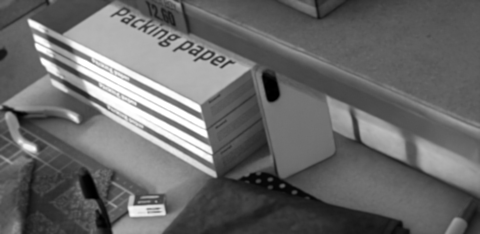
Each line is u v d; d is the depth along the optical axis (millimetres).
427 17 916
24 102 1707
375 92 873
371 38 908
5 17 1924
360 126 1485
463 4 920
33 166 1588
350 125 1499
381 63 883
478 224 1363
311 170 1485
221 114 1468
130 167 1554
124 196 1508
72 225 1483
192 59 1513
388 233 1351
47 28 1632
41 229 1488
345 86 896
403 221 1389
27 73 1991
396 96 857
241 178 1494
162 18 1032
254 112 1506
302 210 1387
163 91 1487
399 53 888
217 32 985
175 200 1489
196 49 1528
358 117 1477
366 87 877
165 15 1025
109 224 1334
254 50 959
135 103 1558
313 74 917
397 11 929
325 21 937
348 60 893
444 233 1362
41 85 1731
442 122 835
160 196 1474
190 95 1457
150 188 1515
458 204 1393
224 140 1487
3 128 1664
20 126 1660
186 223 1405
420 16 918
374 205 1417
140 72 1512
